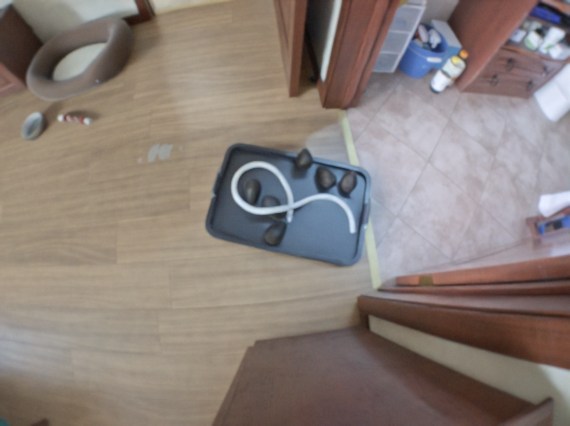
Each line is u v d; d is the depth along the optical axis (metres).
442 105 1.232
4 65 0.990
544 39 0.855
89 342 0.895
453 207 1.073
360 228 1.016
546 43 0.854
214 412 0.836
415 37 1.216
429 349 0.476
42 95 1.162
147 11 1.349
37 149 1.158
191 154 1.135
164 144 1.149
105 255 1.006
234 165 1.106
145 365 0.882
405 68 1.250
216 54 1.309
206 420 0.825
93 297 0.953
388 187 1.097
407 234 1.039
